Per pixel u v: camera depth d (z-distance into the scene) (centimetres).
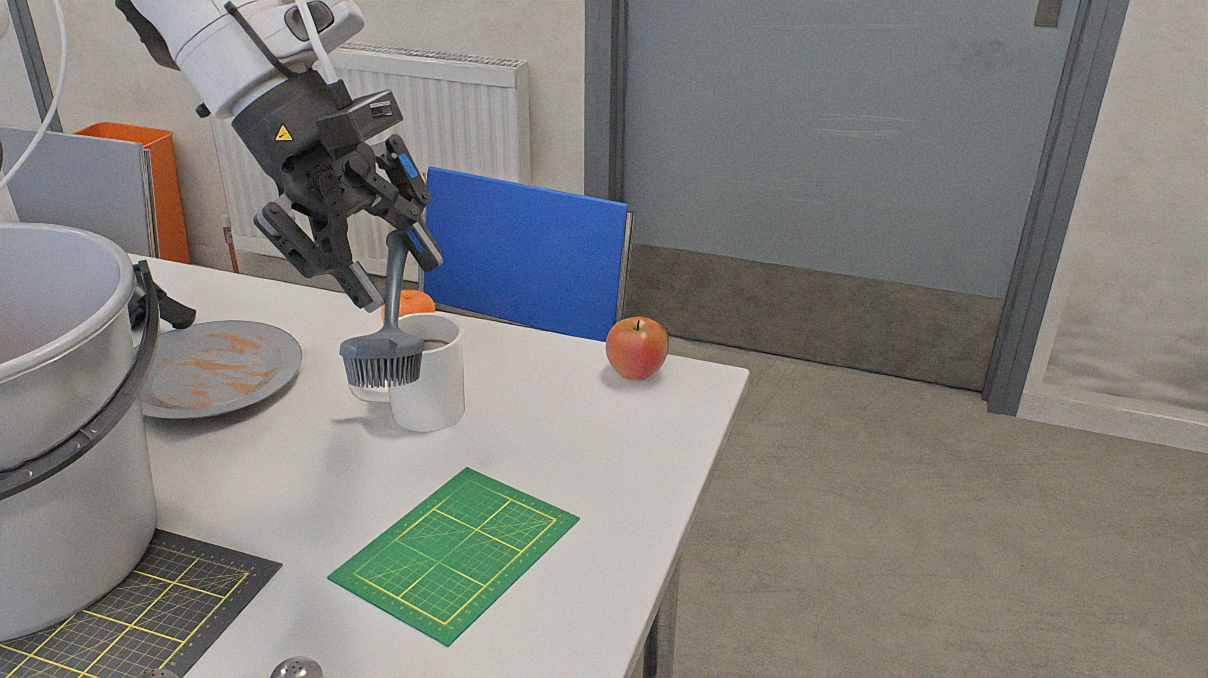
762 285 248.3
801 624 178.4
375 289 74.1
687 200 244.0
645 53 229.6
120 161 158.6
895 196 226.4
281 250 72.4
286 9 69.6
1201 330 211.6
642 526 89.4
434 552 85.9
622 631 78.8
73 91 283.4
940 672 169.4
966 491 211.0
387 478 94.9
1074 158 202.8
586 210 140.2
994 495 209.9
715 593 184.8
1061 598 184.5
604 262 141.3
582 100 233.1
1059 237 211.4
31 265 85.4
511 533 88.0
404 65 232.6
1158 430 224.6
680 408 105.5
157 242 162.3
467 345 116.2
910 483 213.1
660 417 104.0
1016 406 233.5
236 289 127.5
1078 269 214.0
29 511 71.8
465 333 118.5
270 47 69.4
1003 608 182.3
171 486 93.6
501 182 144.6
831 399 240.4
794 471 216.3
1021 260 221.1
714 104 230.0
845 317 245.0
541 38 229.0
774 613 180.7
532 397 107.0
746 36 220.1
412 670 75.3
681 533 88.8
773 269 245.2
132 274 76.8
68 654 75.9
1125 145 199.0
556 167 243.9
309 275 72.9
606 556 86.1
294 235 70.9
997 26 202.5
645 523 89.8
